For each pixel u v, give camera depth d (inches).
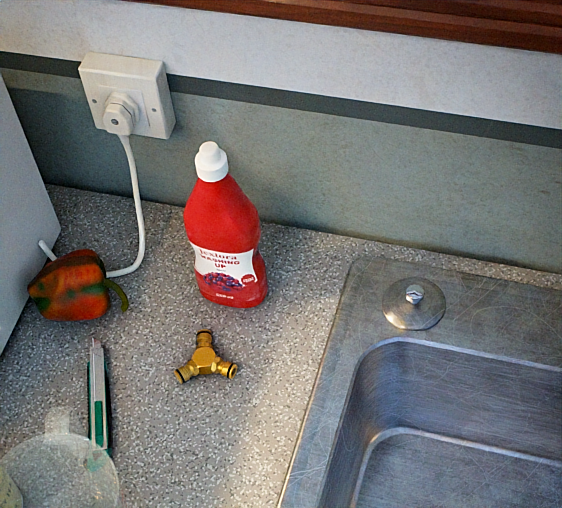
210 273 41.48
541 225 40.57
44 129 45.71
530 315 40.97
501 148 37.71
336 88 37.84
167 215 46.31
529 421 43.02
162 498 39.04
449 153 38.81
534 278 41.97
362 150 40.24
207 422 40.49
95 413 40.73
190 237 39.92
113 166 46.42
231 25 36.85
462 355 40.82
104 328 43.52
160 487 39.29
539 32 32.00
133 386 41.82
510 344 40.40
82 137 45.32
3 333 42.57
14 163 40.39
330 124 39.57
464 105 36.51
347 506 44.45
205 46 38.16
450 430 45.61
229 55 38.16
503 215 40.80
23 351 43.45
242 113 40.65
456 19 32.69
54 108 44.20
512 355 40.13
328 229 45.29
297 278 43.54
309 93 38.50
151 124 41.29
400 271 42.89
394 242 44.56
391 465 45.75
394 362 42.52
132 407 41.31
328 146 40.67
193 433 40.32
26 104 44.58
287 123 40.30
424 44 34.75
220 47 37.96
